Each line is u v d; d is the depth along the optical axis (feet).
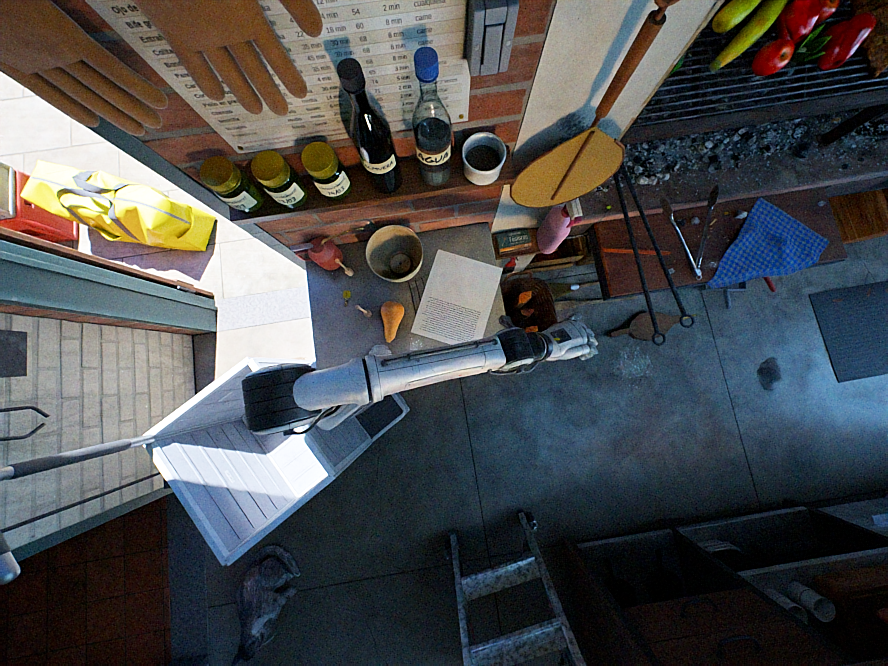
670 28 1.455
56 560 5.449
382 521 5.525
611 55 1.539
